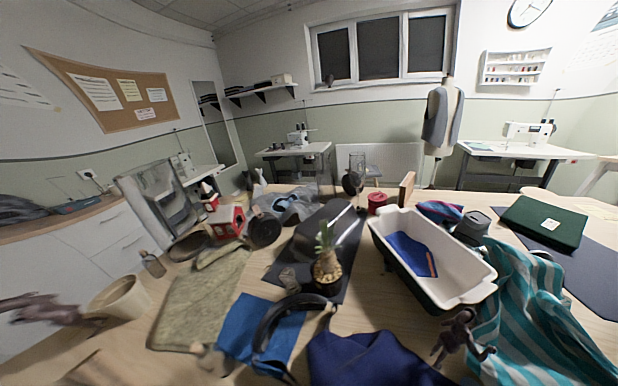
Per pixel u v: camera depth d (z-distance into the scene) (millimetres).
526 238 423
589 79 1396
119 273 1068
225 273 410
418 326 292
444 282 351
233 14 1855
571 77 1416
